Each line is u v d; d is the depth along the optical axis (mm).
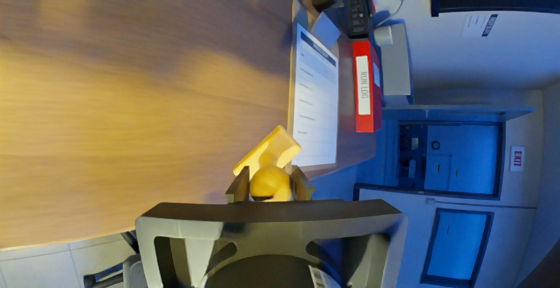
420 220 2641
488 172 6824
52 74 120
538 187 1610
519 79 1507
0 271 361
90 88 146
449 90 2416
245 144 295
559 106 1215
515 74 1417
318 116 455
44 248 524
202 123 240
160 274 73
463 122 6608
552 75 1114
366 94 656
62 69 126
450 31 1060
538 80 1354
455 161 7770
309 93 422
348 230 72
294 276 60
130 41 169
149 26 182
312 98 433
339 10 568
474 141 7250
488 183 6800
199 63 232
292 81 374
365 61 644
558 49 716
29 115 108
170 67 205
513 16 677
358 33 617
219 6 247
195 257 86
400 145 9253
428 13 937
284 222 72
